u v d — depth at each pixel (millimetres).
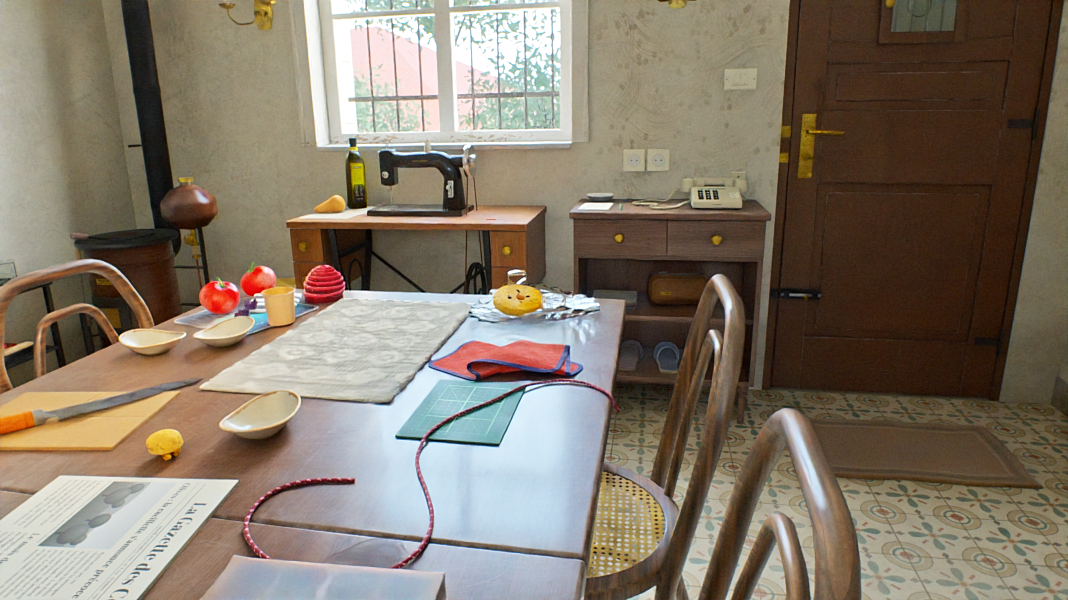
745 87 2478
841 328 2652
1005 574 1631
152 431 845
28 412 845
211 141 2966
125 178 3077
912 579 1629
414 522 647
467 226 2347
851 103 2443
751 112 2504
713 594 745
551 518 649
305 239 2496
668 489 1209
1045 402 2560
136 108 2719
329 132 2962
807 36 2404
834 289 2618
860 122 2443
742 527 722
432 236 2878
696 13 2453
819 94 2446
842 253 2578
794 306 2661
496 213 2543
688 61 2501
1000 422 2424
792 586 501
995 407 2546
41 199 2641
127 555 594
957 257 2499
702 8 2445
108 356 1119
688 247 2306
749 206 2384
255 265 3083
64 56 2720
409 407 903
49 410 900
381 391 940
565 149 2674
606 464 1327
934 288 2544
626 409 2621
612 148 2638
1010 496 1960
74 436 823
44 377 1030
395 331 1221
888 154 2452
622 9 2499
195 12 2826
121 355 1123
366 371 1021
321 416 881
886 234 2529
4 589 549
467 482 716
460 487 707
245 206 3016
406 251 2919
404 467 749
